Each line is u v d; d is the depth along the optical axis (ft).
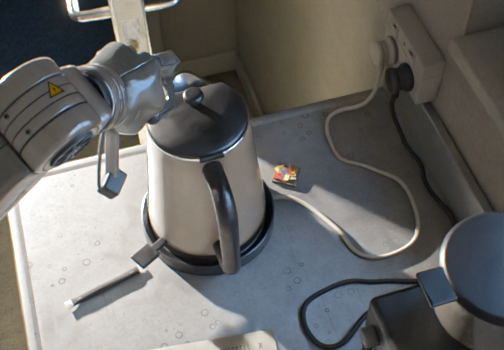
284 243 3.541
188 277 3.444
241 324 3.313
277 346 3.254
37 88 1.962
